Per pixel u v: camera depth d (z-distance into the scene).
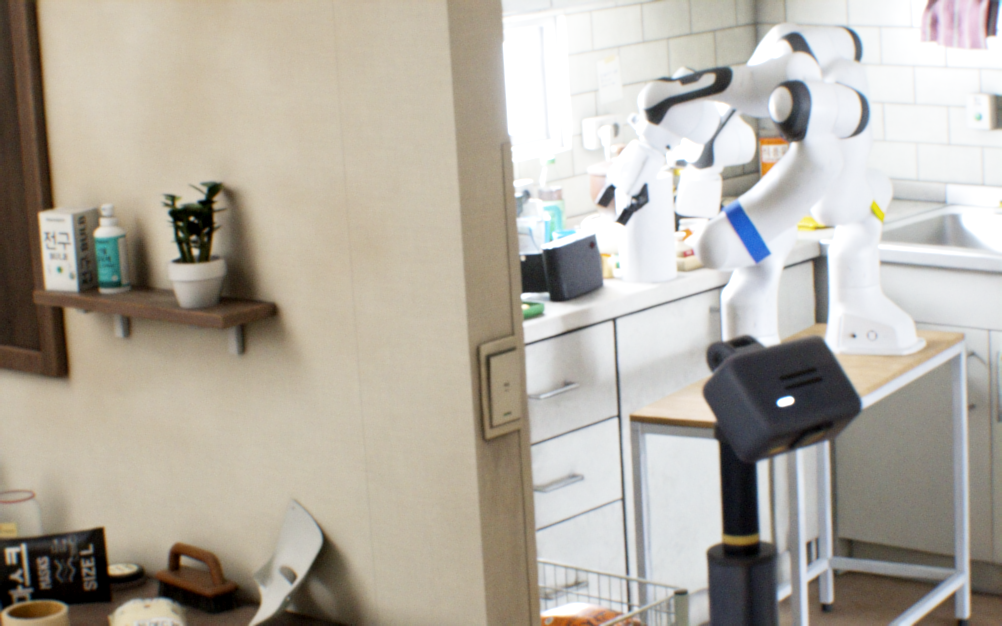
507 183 3.125
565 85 6.191
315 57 3.184
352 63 3.142
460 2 3.034
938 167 6.443
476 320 3.107
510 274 3.144
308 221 3.250
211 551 3.510
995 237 6.240
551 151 6.183
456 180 3.061
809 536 6.135
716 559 1.826
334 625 3.339
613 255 5.870
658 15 6.428
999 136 6.302
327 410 3.293
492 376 3.117
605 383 5.487
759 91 4.978
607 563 5.549
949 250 5.782
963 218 6.295
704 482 5.790
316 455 3.325
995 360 5.784
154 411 3.535
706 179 5.914
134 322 3.528
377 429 3.237
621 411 5.540
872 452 6.069
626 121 6.368
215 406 3.444
